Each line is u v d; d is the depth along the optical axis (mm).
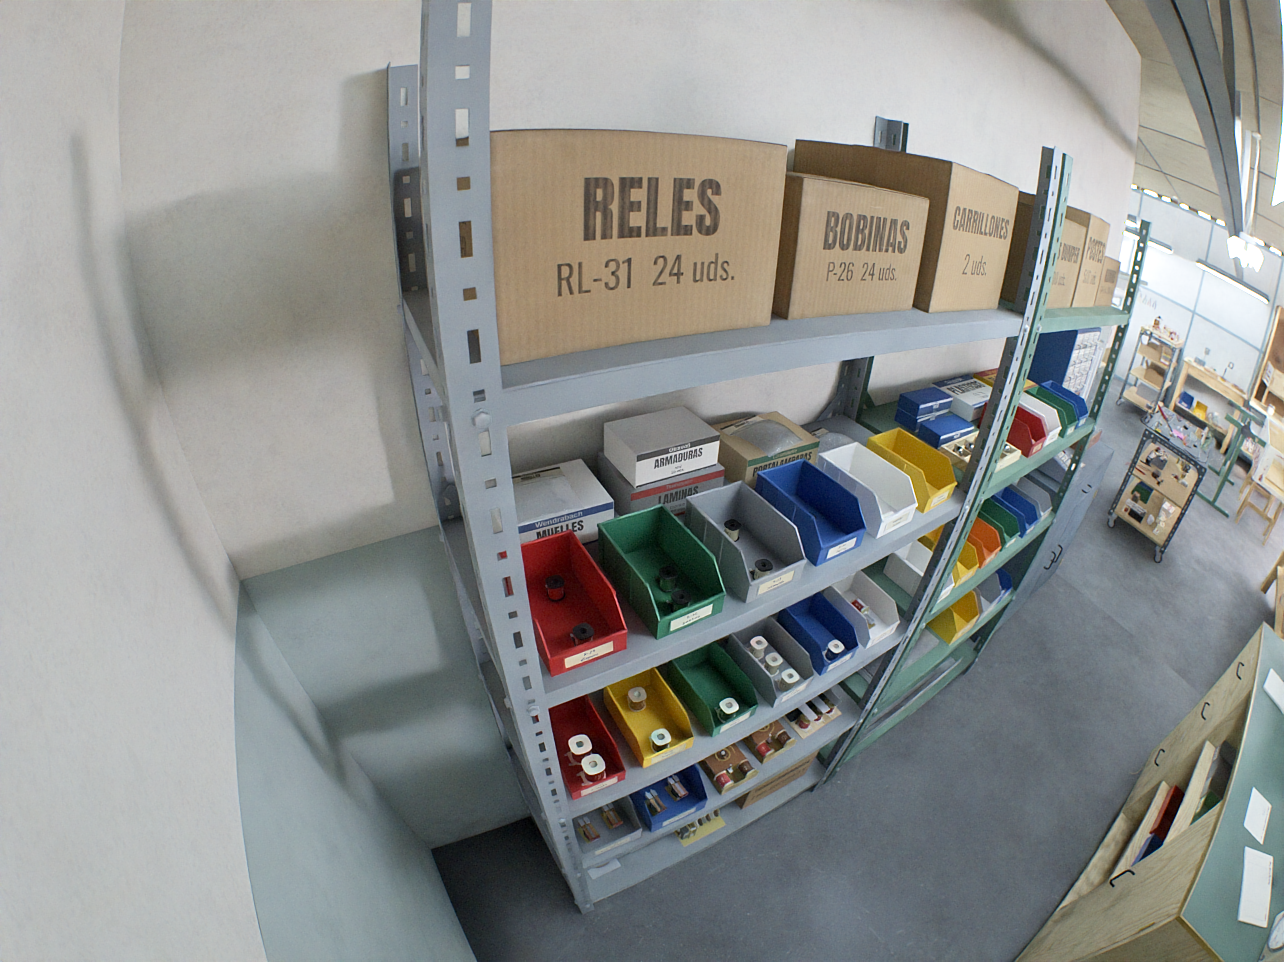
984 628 2135
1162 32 366
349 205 559
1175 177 3075
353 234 582
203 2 292
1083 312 953
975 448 943
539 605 722
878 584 1312
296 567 766
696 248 457
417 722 1085
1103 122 1282
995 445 919
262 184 482
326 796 739
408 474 799
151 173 383
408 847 1147
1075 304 975
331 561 796
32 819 112
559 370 424
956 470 1059
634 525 794
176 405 547
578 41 572
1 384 180
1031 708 1864
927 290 655
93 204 302
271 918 343
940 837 1450
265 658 724
